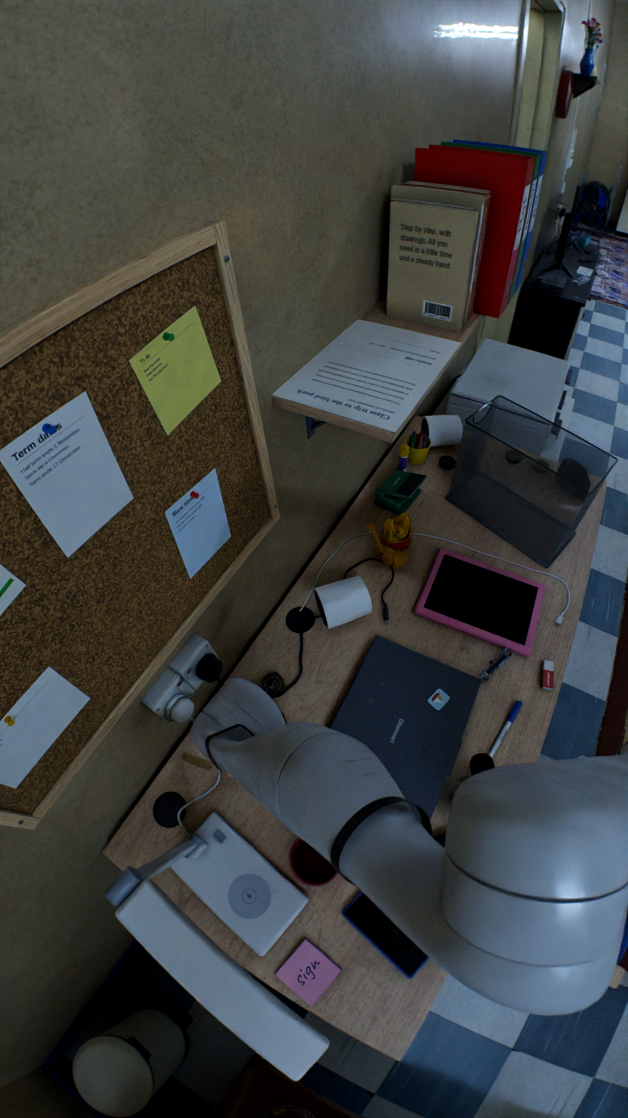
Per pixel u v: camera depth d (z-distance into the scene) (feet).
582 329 10.377
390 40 1.630
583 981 0.420
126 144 0.986
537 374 4.488
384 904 0.693
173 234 1.277
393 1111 2.564
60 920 2.190
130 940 3.359
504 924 0.475
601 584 5.807
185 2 0.841
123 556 1.650
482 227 2.110
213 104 1.131
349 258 2.258
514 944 0.459
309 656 2.947
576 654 5.231
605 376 8.972
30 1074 2.396
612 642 5.270
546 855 0.476
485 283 2.461
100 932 2.744
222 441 1.916
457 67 2.303
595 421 7.995
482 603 3.025
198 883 2.097
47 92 0.740
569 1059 2.636
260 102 1.270
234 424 1.942
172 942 1.029
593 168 15.499
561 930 0.441
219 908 2.016
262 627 3.251
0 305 0.931
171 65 0.943
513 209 2.052
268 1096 2.506
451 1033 2.989
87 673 1.701
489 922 0.489
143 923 1.055
